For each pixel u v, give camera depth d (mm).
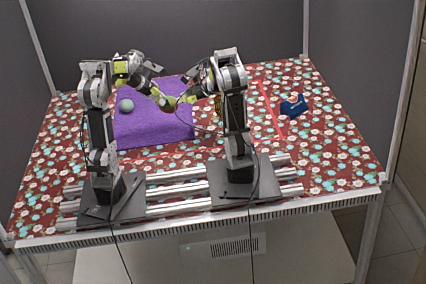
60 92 2143
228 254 1941
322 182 1425
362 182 1402
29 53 1880
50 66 2052
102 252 2073
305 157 1538
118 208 1368
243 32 2057
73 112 1976
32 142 1772
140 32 2002
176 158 1616
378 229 2272
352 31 1520
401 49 1182
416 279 1501
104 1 1894
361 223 2321
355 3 1448
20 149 1636
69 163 1664
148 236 1364
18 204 1501
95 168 1317
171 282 1892
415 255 2103
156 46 2053
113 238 1310
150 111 1897
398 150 1299
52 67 2057
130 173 1519
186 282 1884
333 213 2406
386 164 1407
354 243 2219
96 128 1309
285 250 1965
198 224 1355
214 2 1954
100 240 1358
